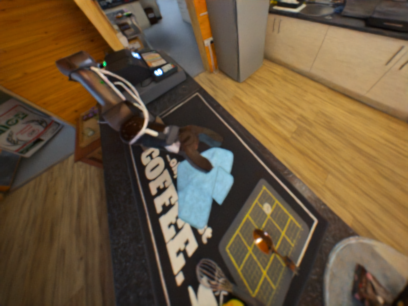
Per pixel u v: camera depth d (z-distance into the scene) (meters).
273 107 1.713
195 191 0.498
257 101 1.810
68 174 1.417
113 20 2.426
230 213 0.451
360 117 1.490
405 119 1.393
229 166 0.549
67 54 1.162
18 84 1.056
